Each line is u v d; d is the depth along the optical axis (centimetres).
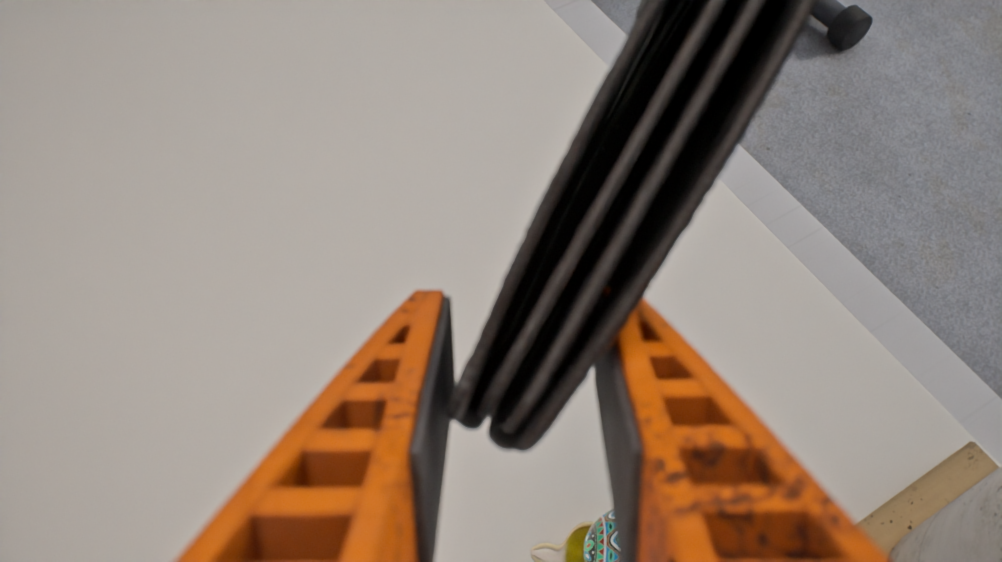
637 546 8.4
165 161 51.3
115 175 50.7
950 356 45.1
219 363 43.8
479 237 48.6
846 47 169.4
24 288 46.1
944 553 31.4
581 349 9.9
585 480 40.6
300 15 59.0
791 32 9.2
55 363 43.6
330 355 44.2
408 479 8.0
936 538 32.6
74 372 43.4
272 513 7.1
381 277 46.9
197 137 52.5
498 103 54.5
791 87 165.1
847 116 161.0
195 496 39.9
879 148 156.5
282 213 49.3
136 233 48.3
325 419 8.5
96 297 45.9
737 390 43.4
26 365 43.5
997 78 167.5
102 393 42.7
